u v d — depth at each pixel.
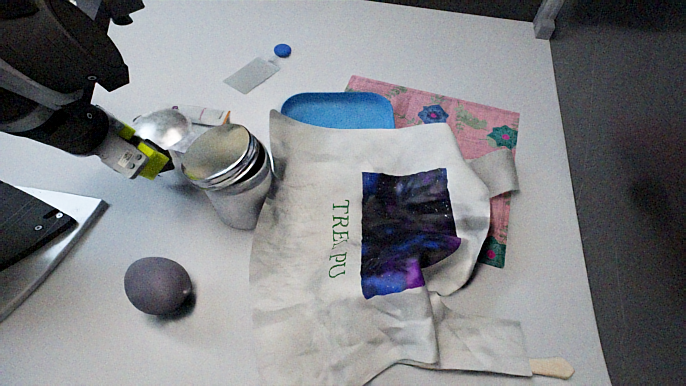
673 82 0.393
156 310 0.382
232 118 0.592
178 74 0.646
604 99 0.498
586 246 0.476
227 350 0.399
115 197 0.502
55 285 0.435
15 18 0.278
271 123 0.470
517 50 0.718
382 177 0.503
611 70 0.497
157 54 0.674
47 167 0.526
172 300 0.384
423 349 0.371
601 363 0.406
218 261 0.455
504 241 0.483
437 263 0.435
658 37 0.432
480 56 0.704
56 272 0.443
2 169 0.521
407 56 0.697
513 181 0.506
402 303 0.375
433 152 0.489
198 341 0.404
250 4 0.776
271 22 0.743
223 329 0.411
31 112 0.320
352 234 0.479
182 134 0.460
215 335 0.407
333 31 0.733
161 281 0.381
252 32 0.722
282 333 0.398
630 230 0.401
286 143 0.490
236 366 0.391
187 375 0.385
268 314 0.410
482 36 0.741
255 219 0.464
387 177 0.506
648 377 0.357
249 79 0.642
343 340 0.377
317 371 0.385
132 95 0.612
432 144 0.493
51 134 0.330
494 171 0.513
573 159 0.551
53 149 0.543
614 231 0.426
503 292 0.446
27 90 0.292
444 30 0.748
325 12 0.770
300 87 0.639
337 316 0.389
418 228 0.483
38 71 0.290
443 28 0.752
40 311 0.419
